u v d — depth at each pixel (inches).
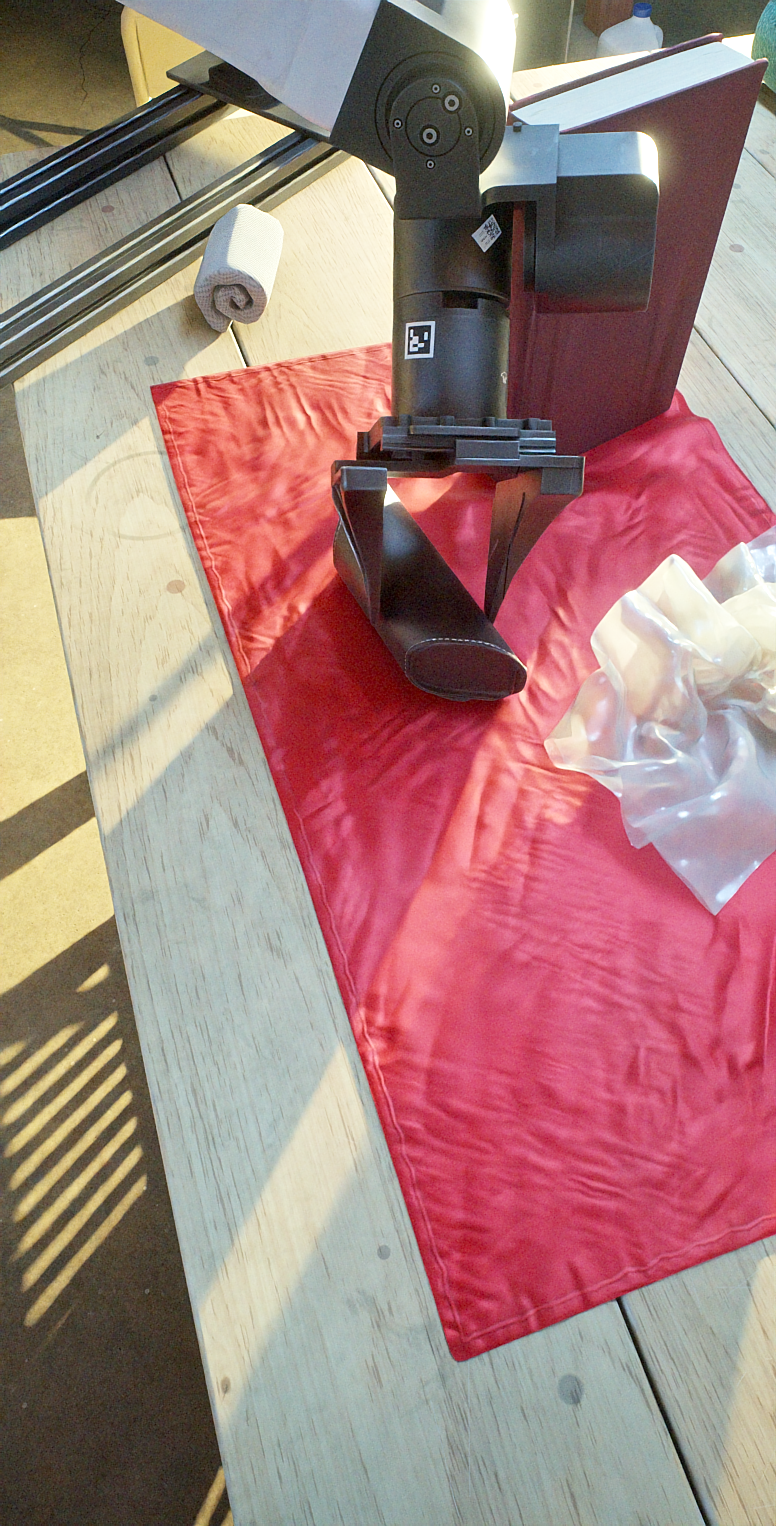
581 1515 14.63
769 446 27.10
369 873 20.15
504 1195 16.93
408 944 19.34
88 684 22.70
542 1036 18.39
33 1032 50.74
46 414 27.67
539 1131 17.49
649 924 19.59
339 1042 18.35
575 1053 18.23
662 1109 17.70
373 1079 17.96
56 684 62.51
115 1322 43.87
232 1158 17.26
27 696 62.01
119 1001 51.62
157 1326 43.80
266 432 27.27
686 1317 16.00
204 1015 18.61
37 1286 44.61
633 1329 15.97
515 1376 15.56
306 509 25.69
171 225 30.95
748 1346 15.79
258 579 24.39
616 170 16.62
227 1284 16.22
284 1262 16.40
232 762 21.59
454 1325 15.90
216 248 28.63
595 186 16.77
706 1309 16.06
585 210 17.13
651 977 19.01
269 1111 17.68
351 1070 18.07
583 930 19.51
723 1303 16.11
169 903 19.82
